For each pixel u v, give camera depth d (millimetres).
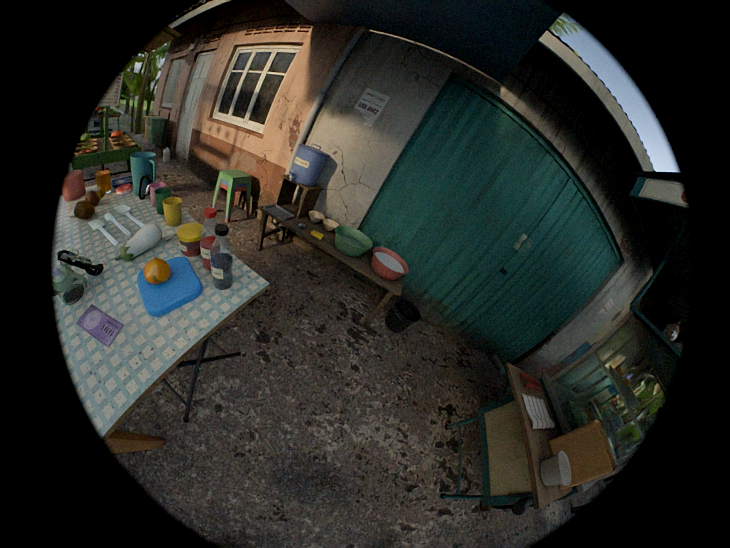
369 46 838
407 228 1628
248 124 1443
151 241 287
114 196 256
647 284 238
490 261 1550
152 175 377
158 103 1264
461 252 1603
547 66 470
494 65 605
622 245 866
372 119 1189
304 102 1199
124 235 247
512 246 1414
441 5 281
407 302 1725
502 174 1180
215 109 1363
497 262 1527
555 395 489
